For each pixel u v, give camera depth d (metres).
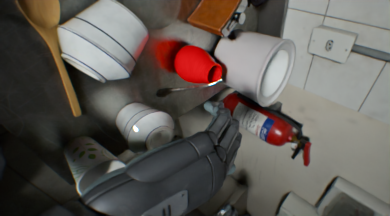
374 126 0.649
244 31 0.554
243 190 1.482
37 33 0.278
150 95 0.475
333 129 0.758
